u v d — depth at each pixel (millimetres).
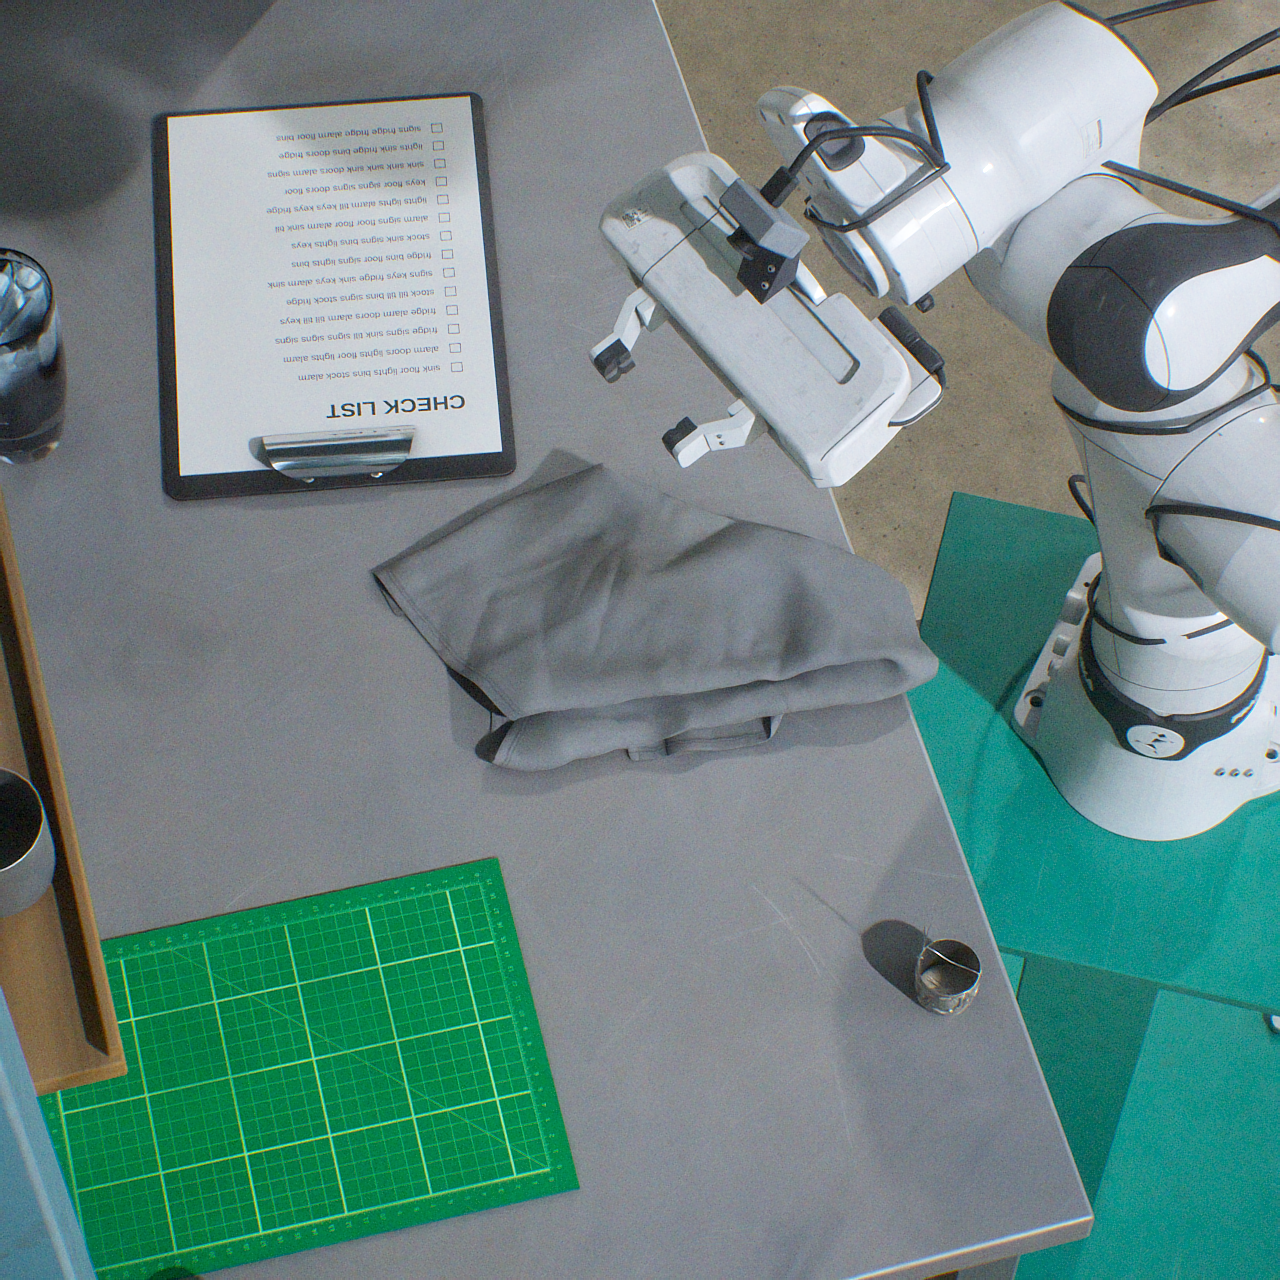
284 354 2392
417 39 2540
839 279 3524
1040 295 1885
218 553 2318
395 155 2479
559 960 2168
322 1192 2088
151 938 2172
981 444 3424
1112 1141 2844
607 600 2280
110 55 2532
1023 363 3473
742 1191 2091
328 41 2538
